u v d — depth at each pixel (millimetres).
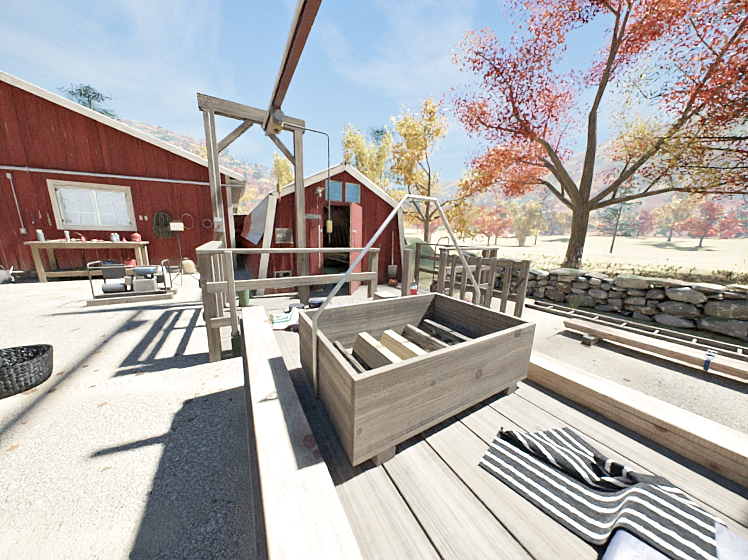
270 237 4347
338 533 414
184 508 1039
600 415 826
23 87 4699
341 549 393
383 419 595
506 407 847
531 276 5058
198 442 1365
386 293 2124
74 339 2567
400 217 5698
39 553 883
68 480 1140
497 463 631
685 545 412
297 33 2013
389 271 5818
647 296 3652
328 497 470
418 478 591
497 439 707
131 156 5832
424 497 548
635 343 2539
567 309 4018
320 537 408
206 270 2037
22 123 4949
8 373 1646
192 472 1195
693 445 654
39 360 1779
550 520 510
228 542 930
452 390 720
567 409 845
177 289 4526
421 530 487
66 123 5237
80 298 4040
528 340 909
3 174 4950
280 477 506
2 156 4903
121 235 6004
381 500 540
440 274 3449
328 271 7640
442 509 525
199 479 1162
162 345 2489
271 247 4476
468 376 749
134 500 1064
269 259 4498
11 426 1436
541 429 753
